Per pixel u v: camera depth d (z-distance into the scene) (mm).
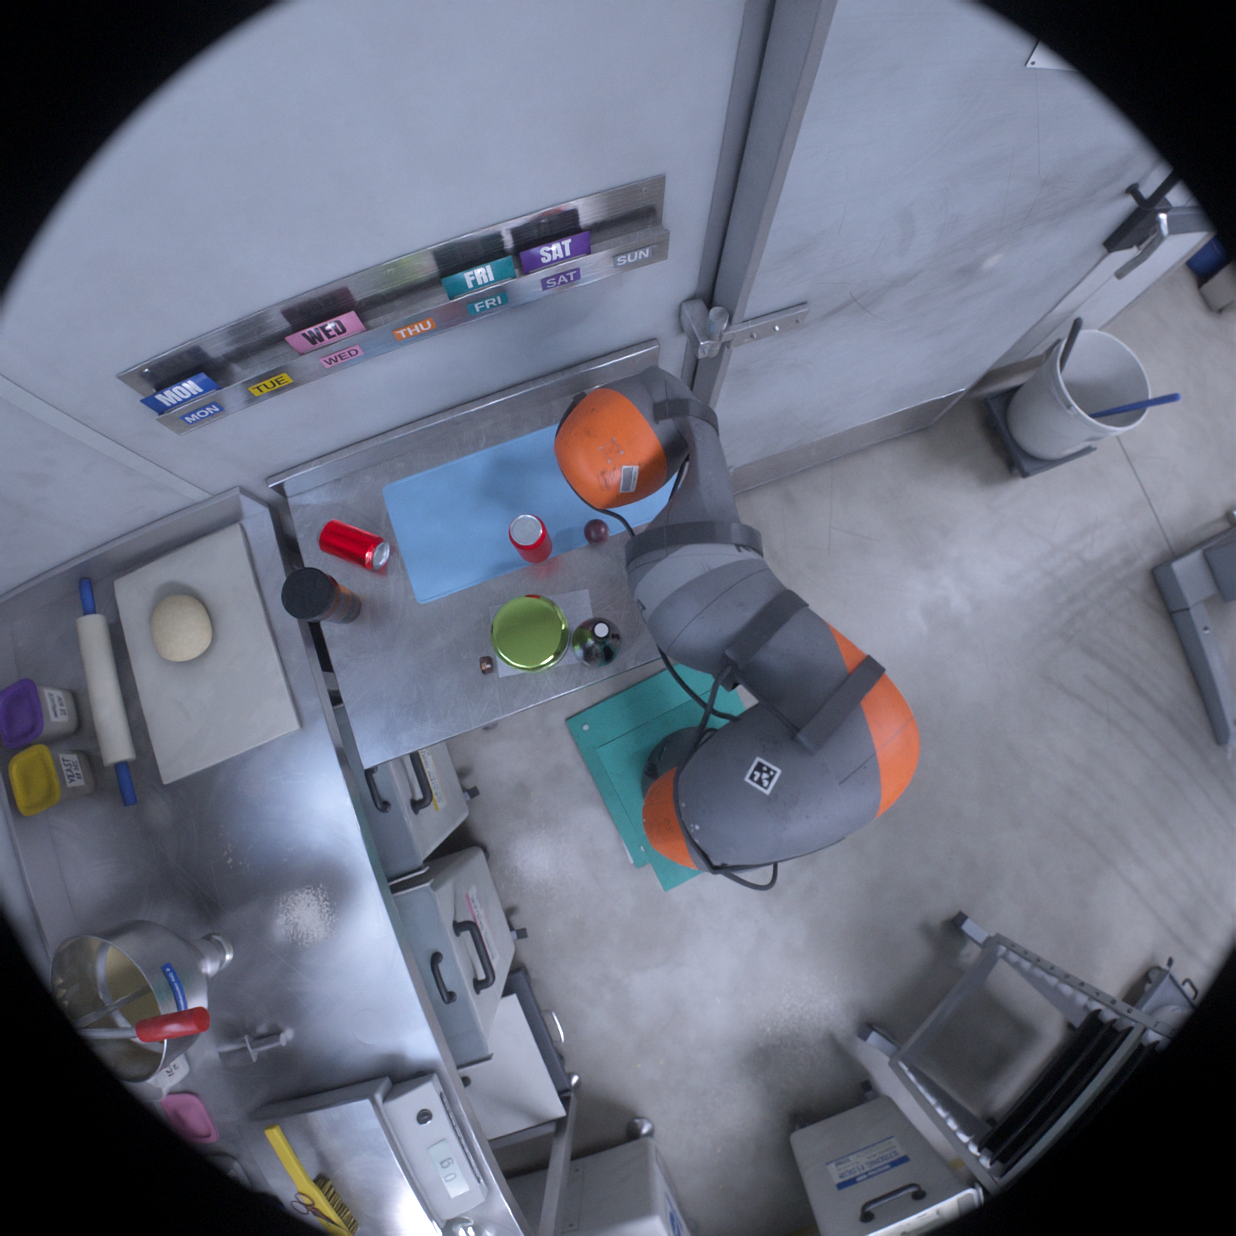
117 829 1074
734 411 1404
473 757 1961
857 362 1379
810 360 1282
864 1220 1201
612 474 620
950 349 1497
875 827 1930
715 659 558
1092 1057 1182
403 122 571
